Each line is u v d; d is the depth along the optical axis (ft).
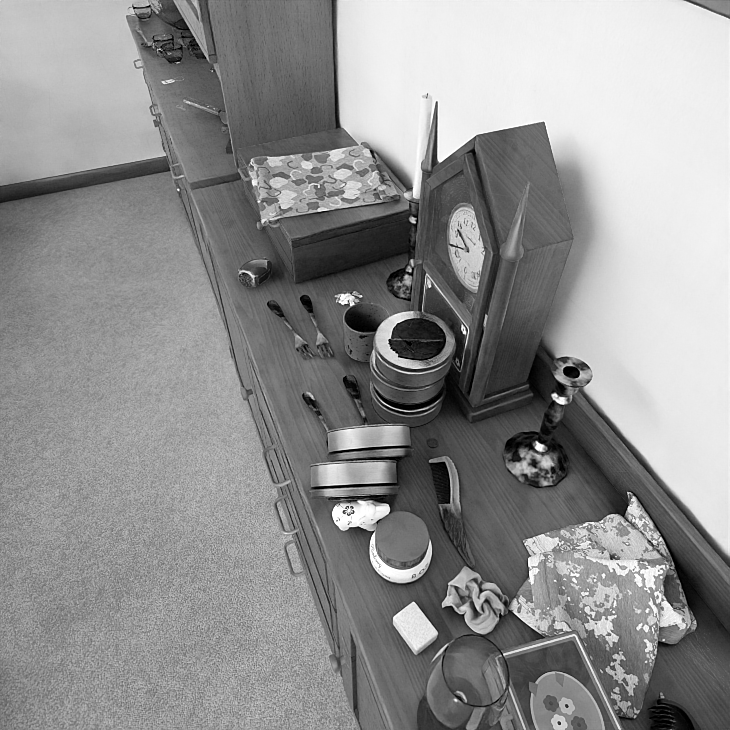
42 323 7.802
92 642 5.062
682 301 2.330
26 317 7.878
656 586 2.413
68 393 6.970
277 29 4.794
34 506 5.946
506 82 3.004
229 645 5.047
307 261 3.886
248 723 4.646
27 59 8.574
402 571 2.504
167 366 7.269
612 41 2.297
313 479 2.619
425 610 2.505
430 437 3.121
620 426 2.914
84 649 5.019
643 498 2.714
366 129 5.017
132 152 10.080
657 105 2.183
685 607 2.440
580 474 2.965
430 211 2.932
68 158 9.752
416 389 2.963
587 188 2.660
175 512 5.903
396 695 2.283
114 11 8.567
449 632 2.443
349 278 4.034
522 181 2.439
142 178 10.347
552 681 2.093
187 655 4.990
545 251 2.490
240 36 4.725
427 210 2.929
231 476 6.187
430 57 3.658
